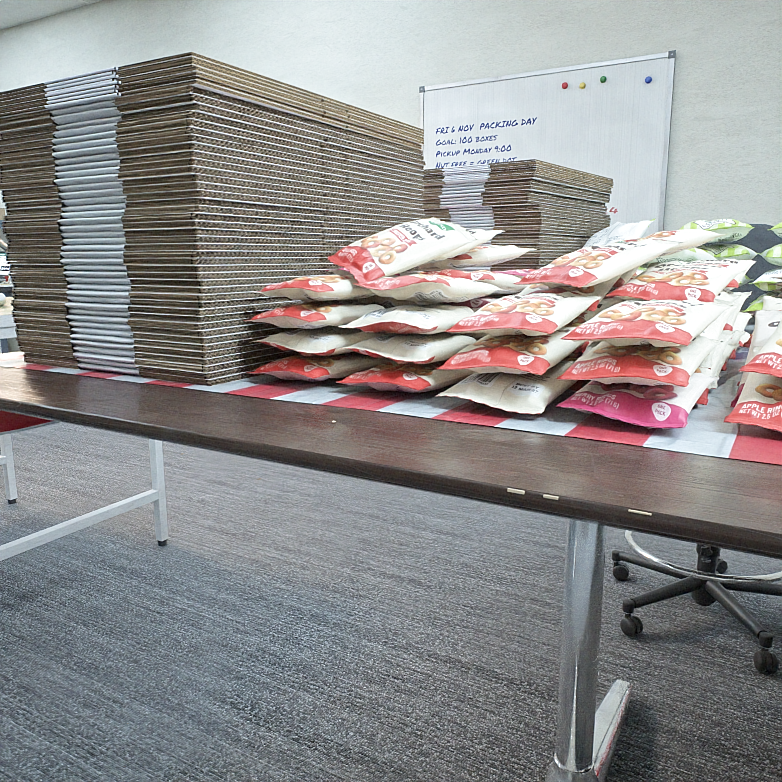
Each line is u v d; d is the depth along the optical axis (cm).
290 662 179.4
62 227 75.4
